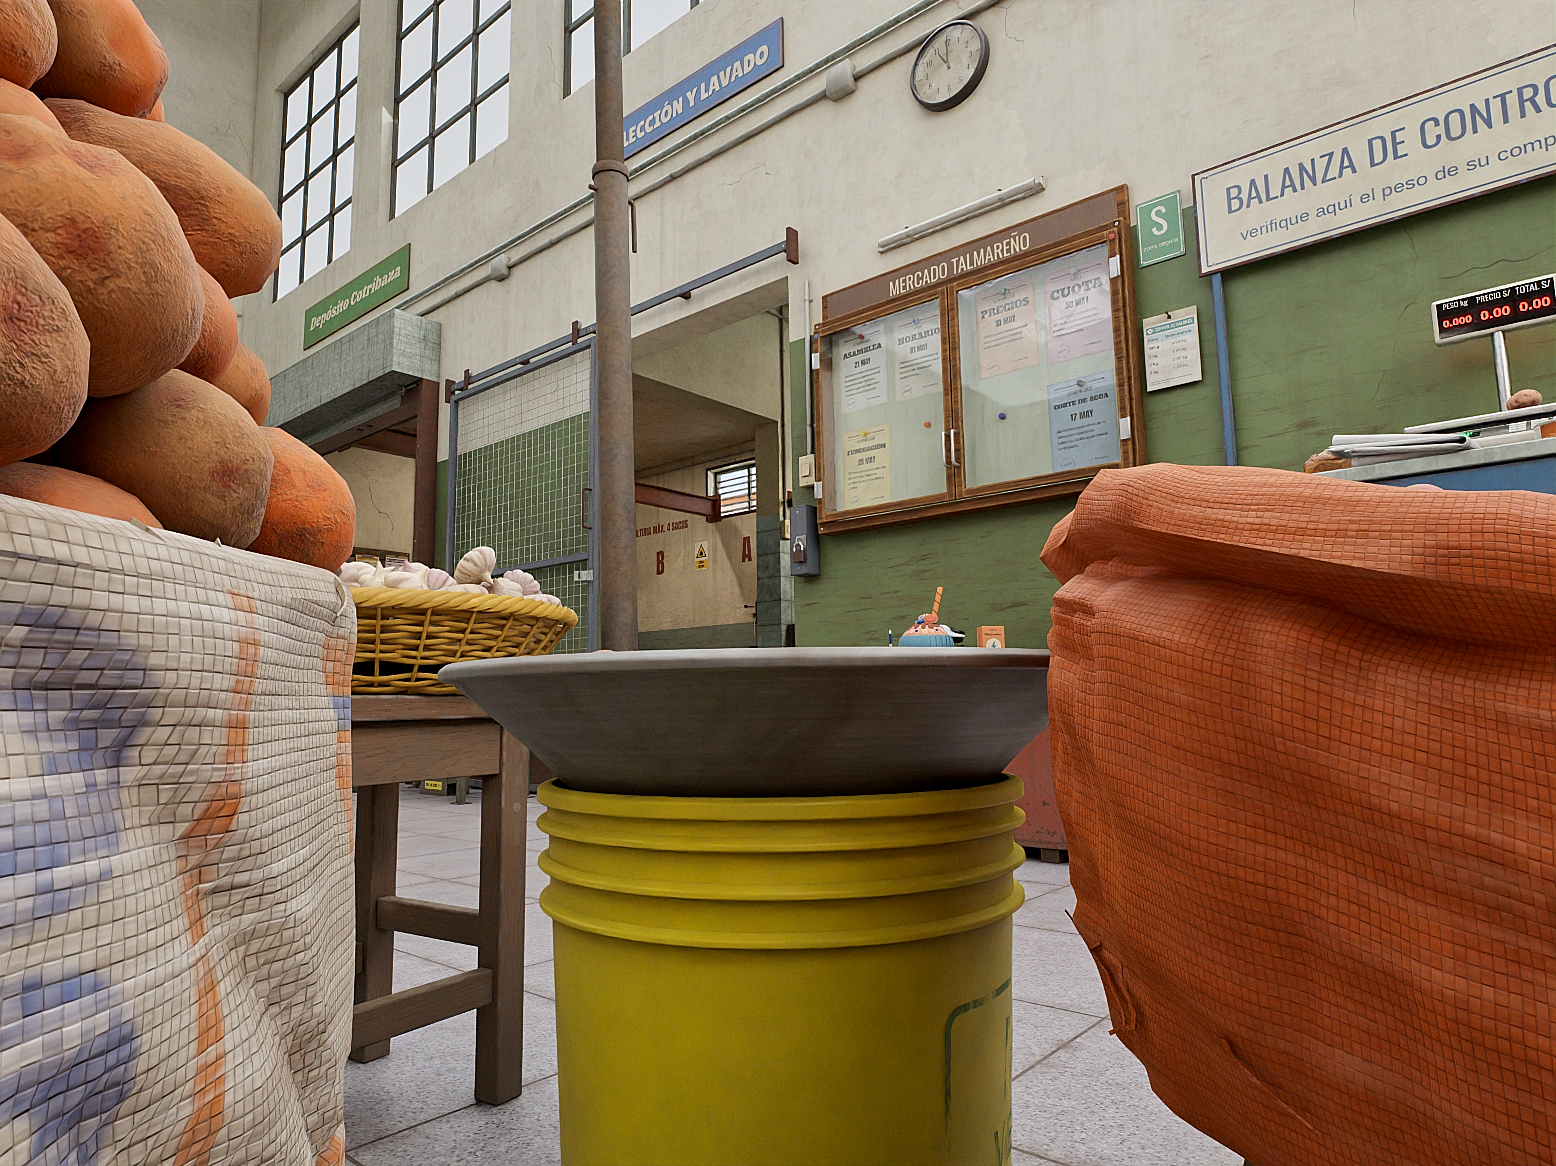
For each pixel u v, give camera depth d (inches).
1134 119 112.36
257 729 6.62
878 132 137.87
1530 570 7.53
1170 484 10.71
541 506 185.51
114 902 5.07
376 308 240.81
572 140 189.45
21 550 4.56
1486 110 88.02
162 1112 5.55
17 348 5.57
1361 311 94.93
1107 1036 44.93
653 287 168.67
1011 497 115.44
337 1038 8.64
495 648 36.74
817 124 145.96
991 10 126.89
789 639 230.69
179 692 5.61
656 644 392.62
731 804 18.20
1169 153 109.22
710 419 338.65
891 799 18.50
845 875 18.32
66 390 6.05
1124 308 108.12
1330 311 96.77
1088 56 116.99
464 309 211.71
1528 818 7.37
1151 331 108.07
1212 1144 33.92
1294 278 99.29
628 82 178.85
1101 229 110.79
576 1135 20.16
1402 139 92.31
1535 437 68.52
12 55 7.03
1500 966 7.46
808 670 16.43
